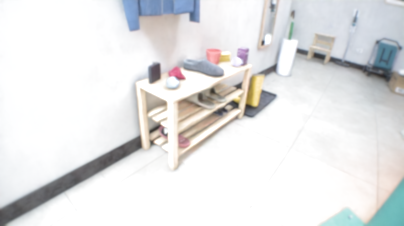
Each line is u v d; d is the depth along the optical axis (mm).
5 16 557
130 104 1126
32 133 756
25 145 744
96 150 1044
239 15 1682
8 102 650
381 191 1032
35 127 760
